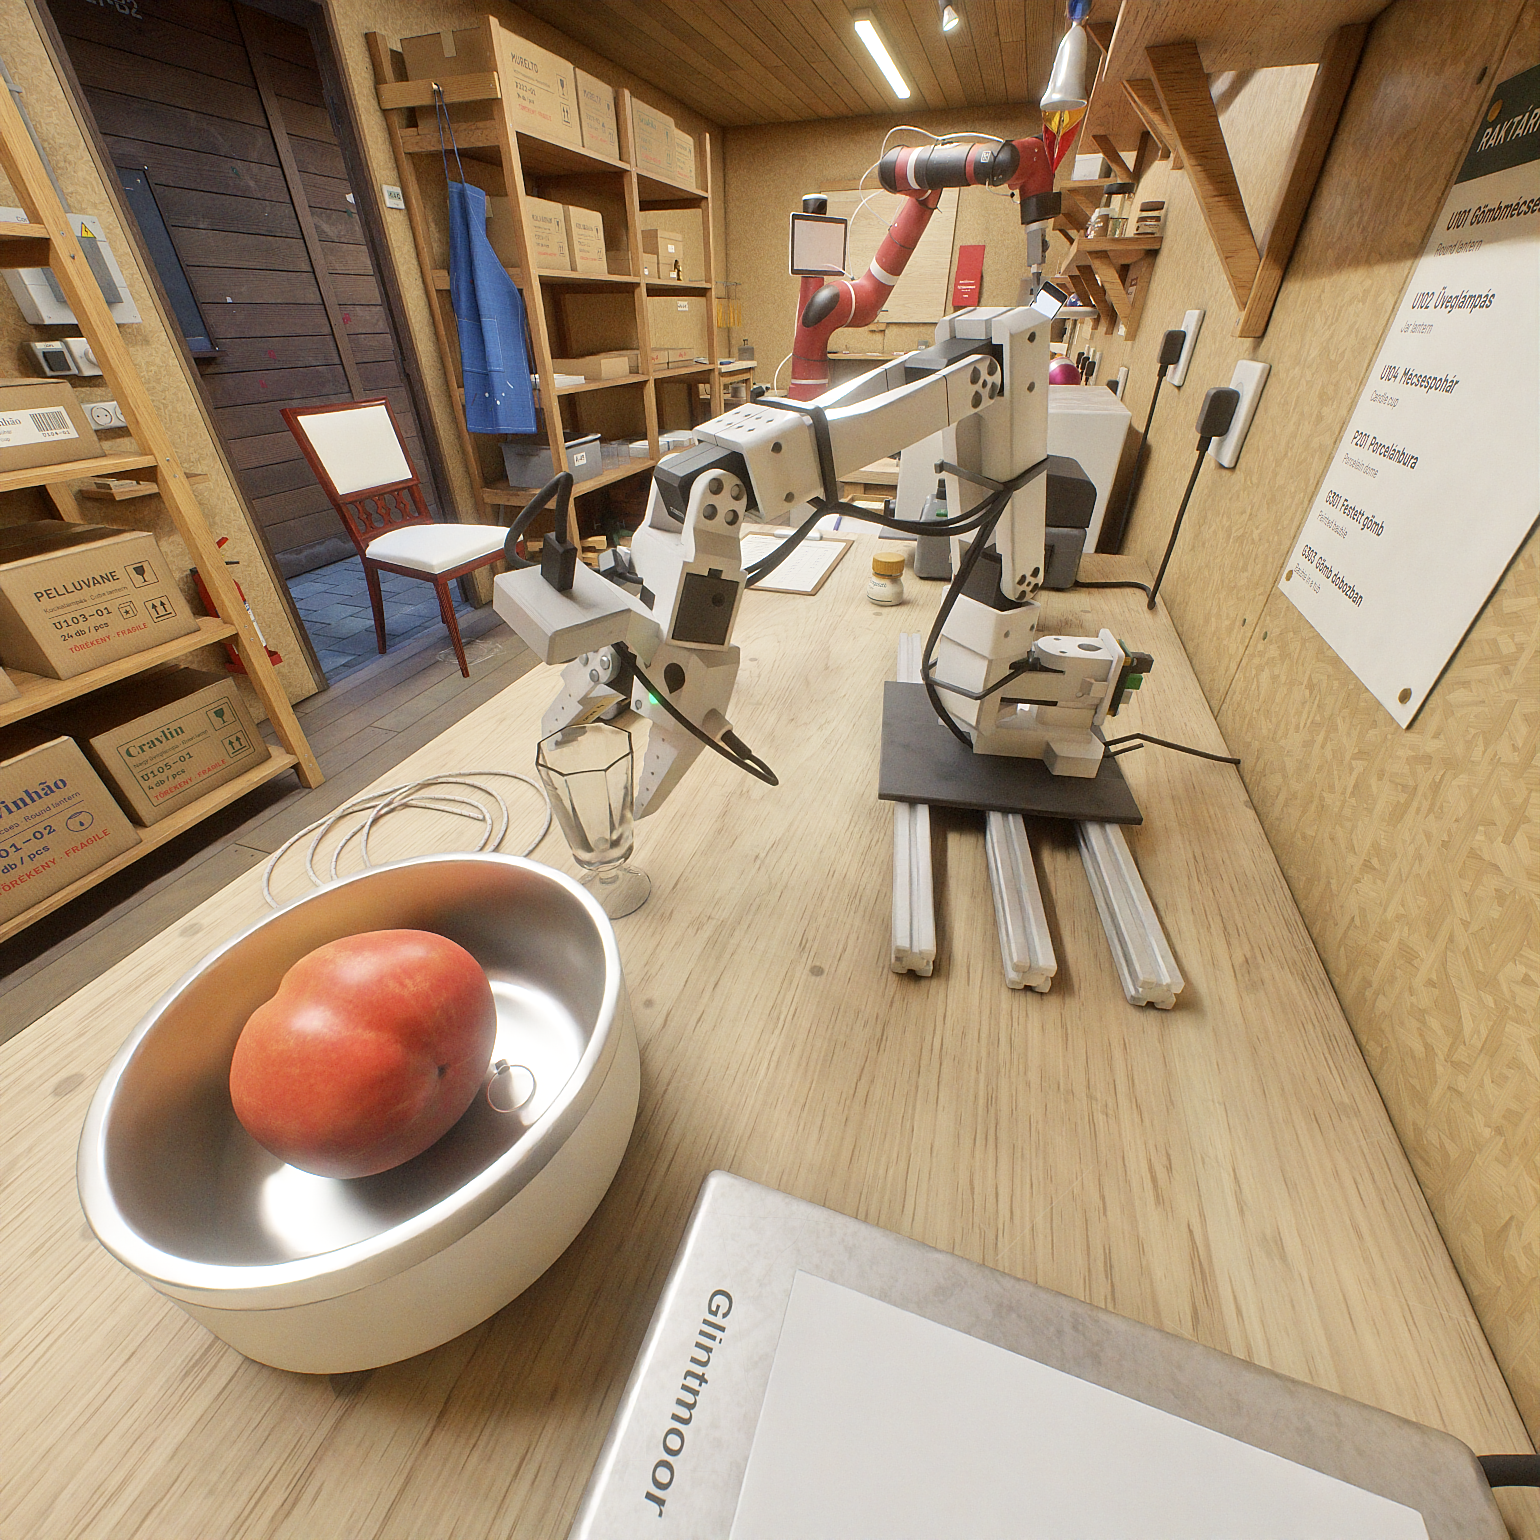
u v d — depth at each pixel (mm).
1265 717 468
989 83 3756
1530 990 230
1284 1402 189
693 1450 182
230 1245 223
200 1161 233
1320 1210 250
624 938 359
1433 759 297
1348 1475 177
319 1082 208
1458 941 264
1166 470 893
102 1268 236
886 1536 168
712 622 282
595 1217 249
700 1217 229
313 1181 249
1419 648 316
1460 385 322
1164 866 405
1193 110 556
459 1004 239
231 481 2086
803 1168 263
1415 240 389
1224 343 734
